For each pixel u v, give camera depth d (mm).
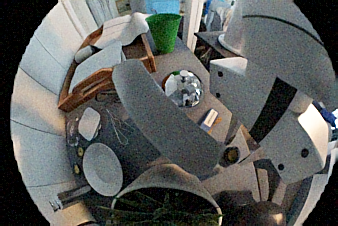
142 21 230
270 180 322
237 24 151
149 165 158
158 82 205
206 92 200
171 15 153
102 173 140
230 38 207
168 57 228
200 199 68
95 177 133
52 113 128
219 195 136
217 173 155
